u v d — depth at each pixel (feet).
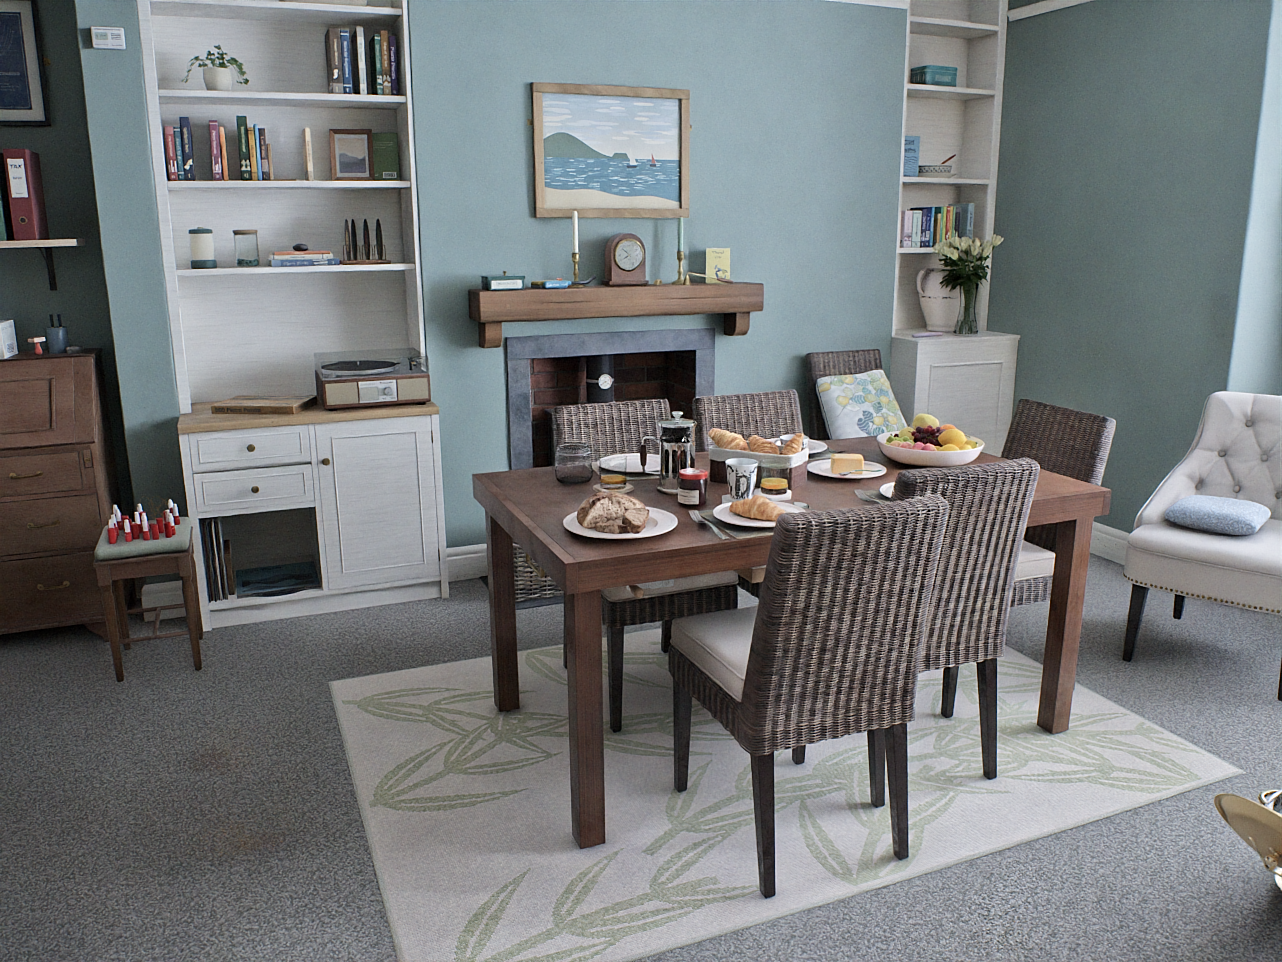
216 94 11.754
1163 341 13.660
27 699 10.497
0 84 11.558
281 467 12.268
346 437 12.475
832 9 14.390
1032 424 10.802
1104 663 11.296
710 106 14.029
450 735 9.763
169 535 10.917
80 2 10.904
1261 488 11.517
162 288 11.915
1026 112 15.545
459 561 14.105
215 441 11.901
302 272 13.373
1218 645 11.738
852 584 6.824
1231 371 12.761
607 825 8.266
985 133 16.354
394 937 6.930
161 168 11.705
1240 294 12.514
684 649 8.212
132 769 9.127
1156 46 13.219
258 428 12.057
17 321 12.227
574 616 7.378
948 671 9.908
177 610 12.784
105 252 11.589
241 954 6.755
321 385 12.453
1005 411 16.503
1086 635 12.088
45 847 7.922
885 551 6.832
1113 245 14.276
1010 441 11.000
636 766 9.186
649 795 8.708
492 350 13.650
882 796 8.471
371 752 9.438
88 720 10.051
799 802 8.582
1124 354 14.304
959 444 9.871
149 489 12.378
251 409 12.334
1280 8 11.665
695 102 13.931
